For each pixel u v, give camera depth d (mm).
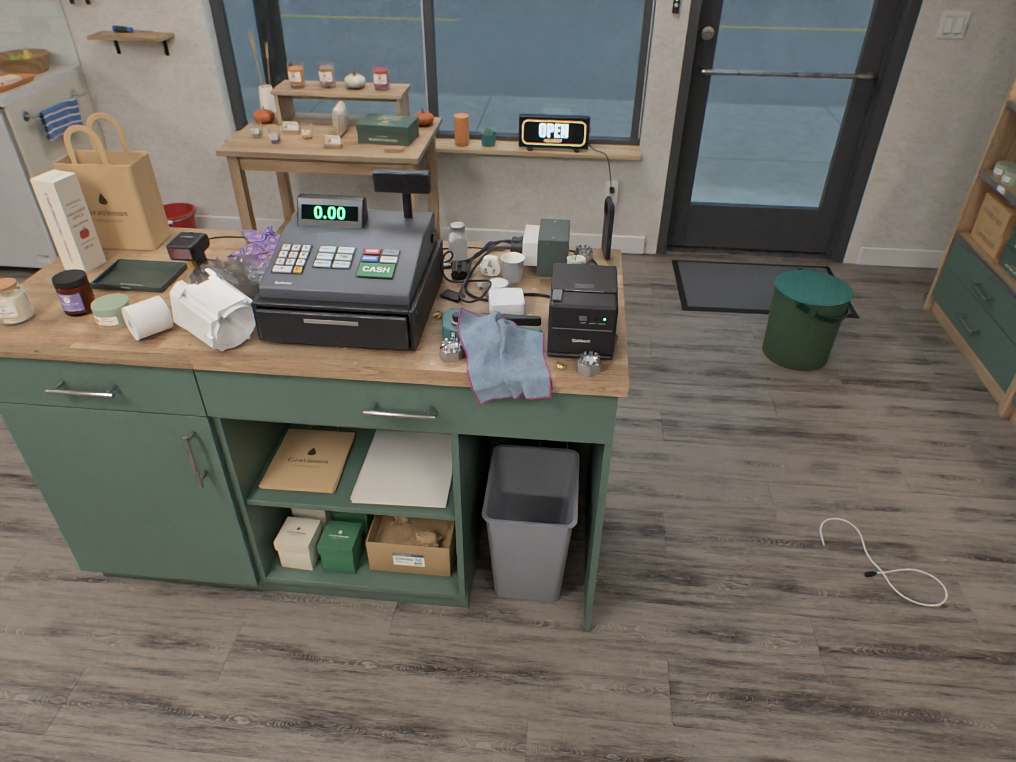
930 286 3801
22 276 3835
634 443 2776
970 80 3423
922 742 1846
